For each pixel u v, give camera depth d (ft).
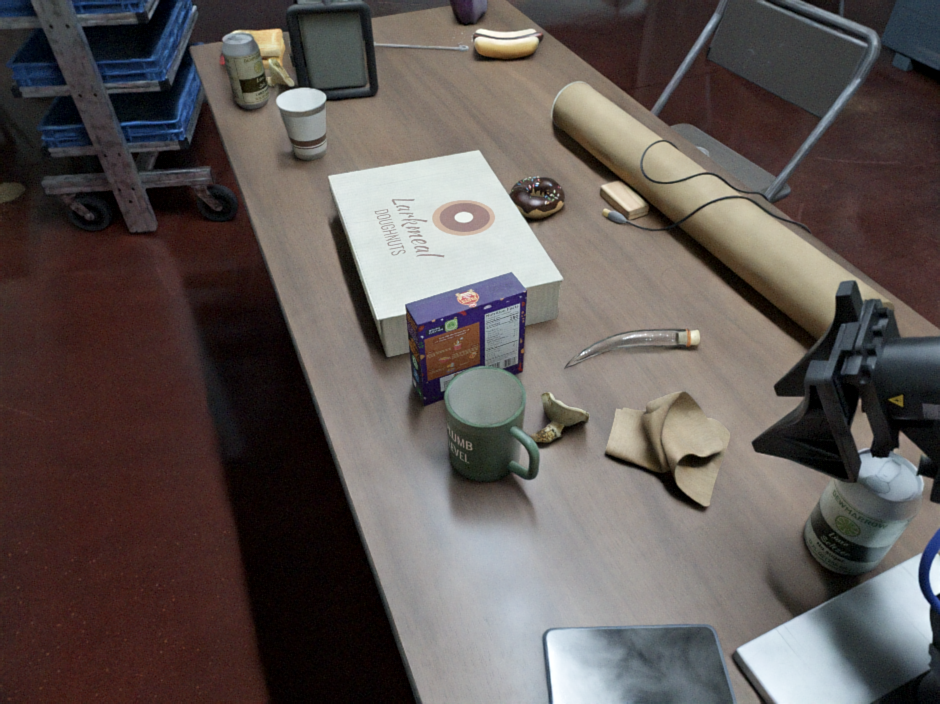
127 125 7.057
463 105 4.528
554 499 2.428
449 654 2.062
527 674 2.020
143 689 4.367
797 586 2.199
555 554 2.282
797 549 2.287
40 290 7.087
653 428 2.407
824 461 1.781
